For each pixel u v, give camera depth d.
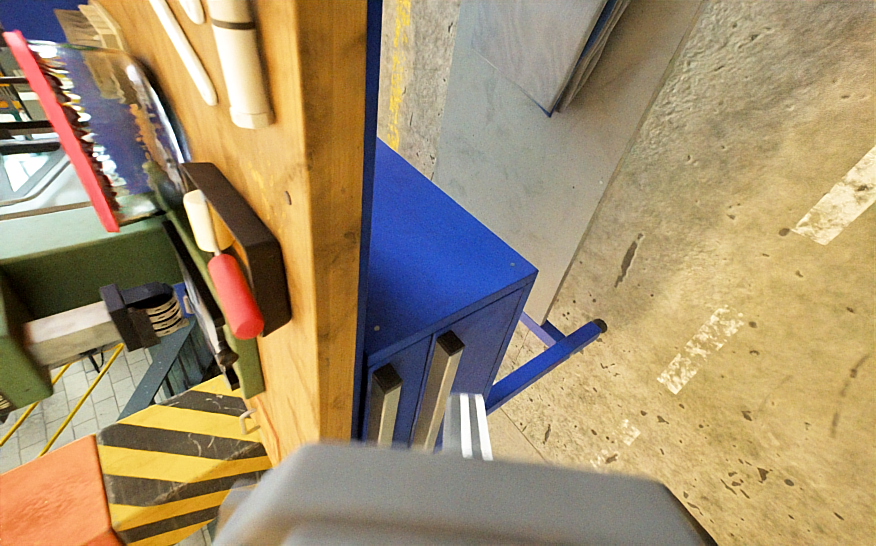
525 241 1.124
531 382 1.073
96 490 1.653
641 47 0.766
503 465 0.112
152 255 0.678
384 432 0.585
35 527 1.572
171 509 1.719
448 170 1.284
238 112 0.253
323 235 0.295
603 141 0.868
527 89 0.875
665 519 0.101
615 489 0.108
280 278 0.362
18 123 3.453
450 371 0.603
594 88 0.850
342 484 0.102
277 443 0.719
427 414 0.687
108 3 0.578
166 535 1.803
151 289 0.597
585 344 1.187
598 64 0.831
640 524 0.098
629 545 0.093
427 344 0.577
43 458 1.715
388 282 0.595
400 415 0.665
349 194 0.287
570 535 0.093
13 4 0.659
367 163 0.333
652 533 0.097
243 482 1.926
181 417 1.861
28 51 0.441
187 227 0.595
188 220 0.606
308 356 0.394
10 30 0.670
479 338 0.679
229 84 0.245
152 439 1.789
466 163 1.211
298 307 0.368
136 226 0.654
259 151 0.313
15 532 1.561
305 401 0.464
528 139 1.012
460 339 0.635
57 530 1.569
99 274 0.651
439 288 0.601
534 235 1.092
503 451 1.889
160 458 1.742
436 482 0.105
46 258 0.601
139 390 5.019
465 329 0.625
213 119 0.384
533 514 0.098
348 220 0.301
